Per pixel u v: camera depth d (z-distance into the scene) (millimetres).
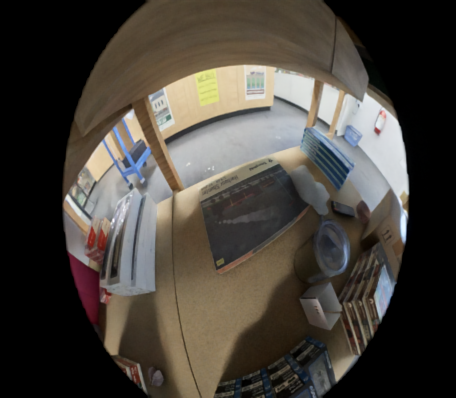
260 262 302
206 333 201
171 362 133
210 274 295
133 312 193
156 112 1009
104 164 1577
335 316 115
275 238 321
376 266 94
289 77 1695
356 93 155
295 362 103
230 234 299
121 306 188
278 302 232
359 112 853
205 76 1020
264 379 98
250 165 448
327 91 1050
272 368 122
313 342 121
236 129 1266
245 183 396
